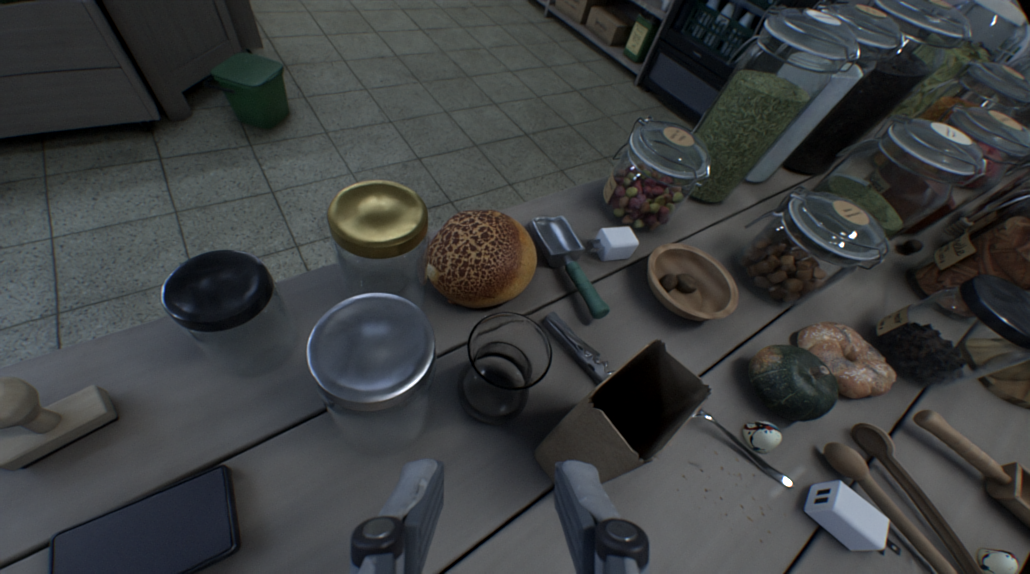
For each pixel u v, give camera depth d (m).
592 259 0.459
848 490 0.315
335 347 0.219
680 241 0.520
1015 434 0.418
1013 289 0.390
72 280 1.109
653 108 2.400
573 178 1.821
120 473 0.262
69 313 1.055
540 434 0.327
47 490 0.251
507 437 0.320
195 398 0.296
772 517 0.321
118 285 1.124
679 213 0.544
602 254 0.456
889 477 0.362
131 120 1.403
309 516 0.265
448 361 0.351
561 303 0.412
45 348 0.995
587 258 0.459
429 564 0.262
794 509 0.328
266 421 0.295
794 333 0.448
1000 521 0.356
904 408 0.412
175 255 1.212
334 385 0.206
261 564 0.247
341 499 0.274
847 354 0.422
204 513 0.248
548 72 2.432
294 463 0.282
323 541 0.259
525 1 3.104
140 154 1.429
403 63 2.172
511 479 0.302
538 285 0.421
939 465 0.379
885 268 0.553
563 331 0.370
